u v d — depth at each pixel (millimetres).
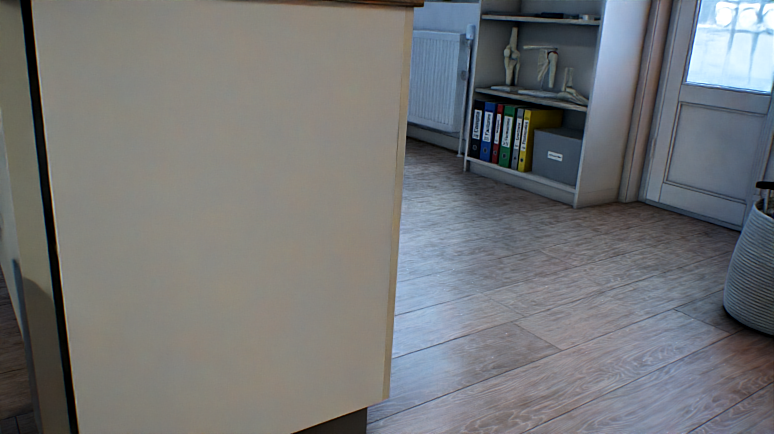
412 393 1444
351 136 1019
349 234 1073
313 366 1109
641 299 2022
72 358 859
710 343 1757
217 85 869
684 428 1370
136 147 830
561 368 1586
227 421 1036
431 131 4294
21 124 843
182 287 924
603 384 1524
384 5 986
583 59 3194
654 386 1528
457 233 2547
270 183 959
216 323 973
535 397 1455
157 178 857
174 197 879
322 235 1041
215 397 1010
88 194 811
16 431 1233
